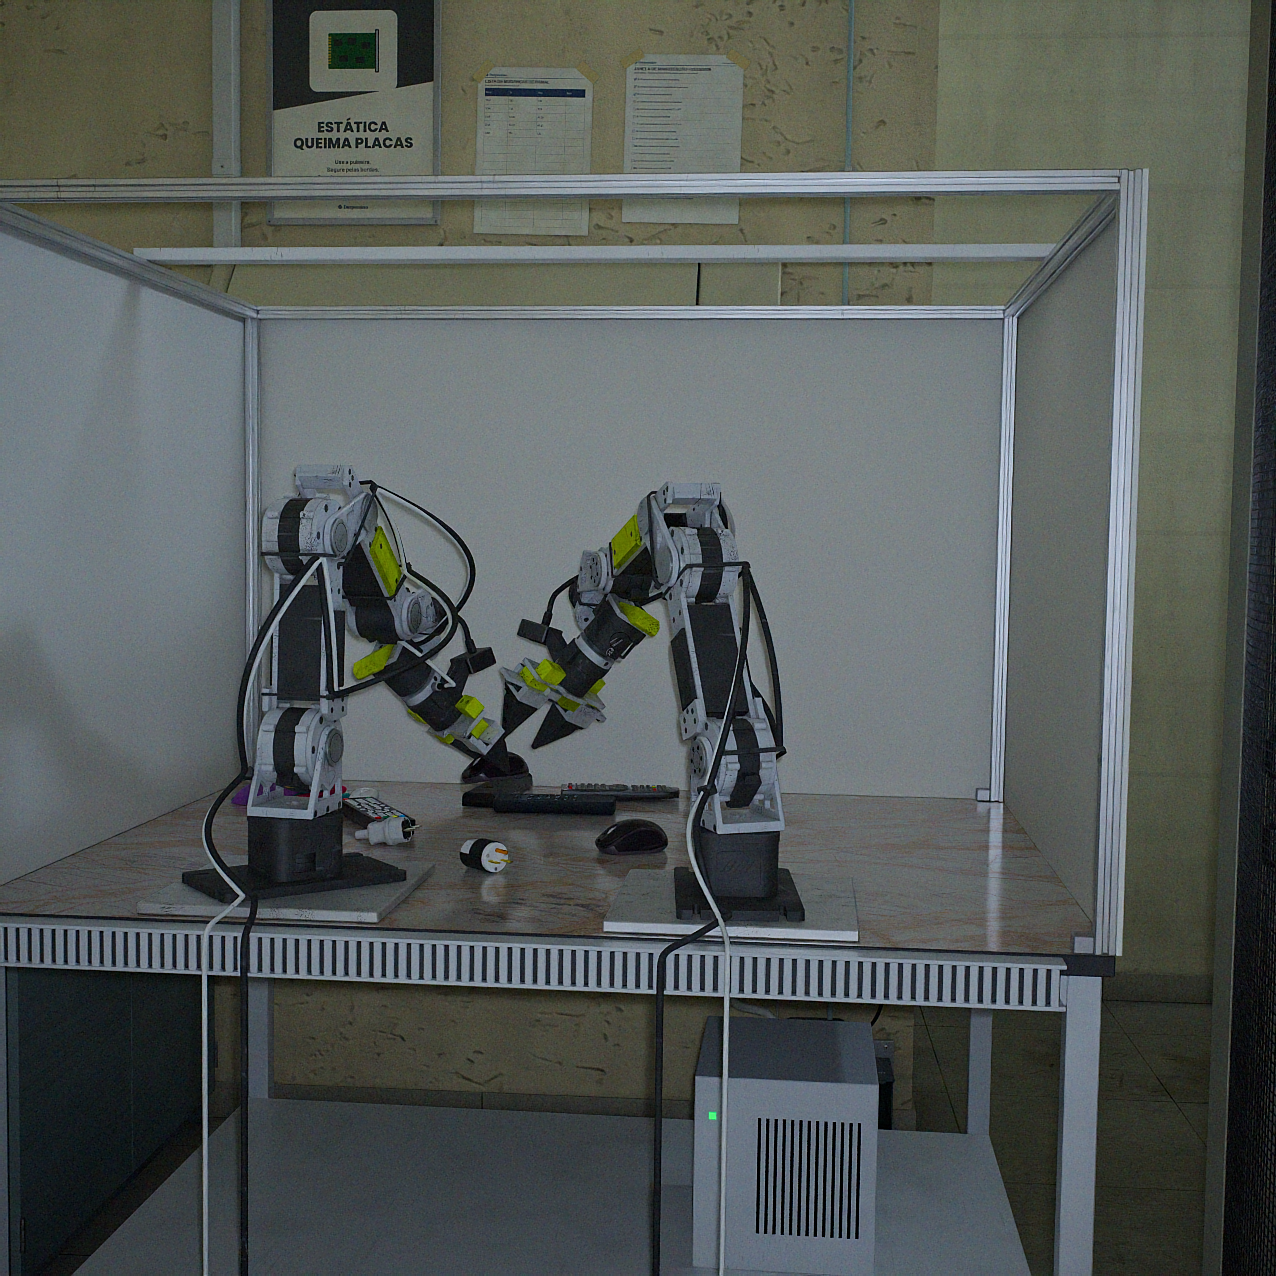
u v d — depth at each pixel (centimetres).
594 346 246.6
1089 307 176.4
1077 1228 157.2
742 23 288.7
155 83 297.9
